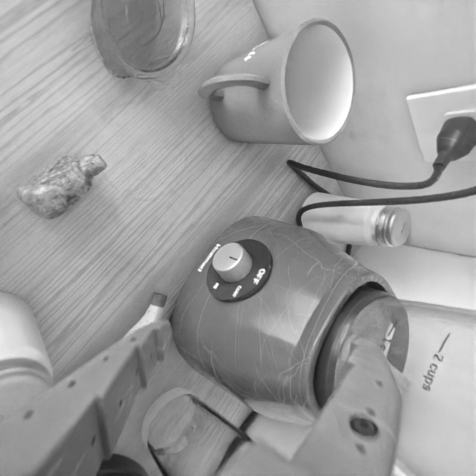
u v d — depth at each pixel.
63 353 0.280
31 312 0.246
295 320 0.256
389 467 0.065
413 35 0.280
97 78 0.266
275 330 0.258
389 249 0.486
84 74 0.260
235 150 0.351
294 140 0.277
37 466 0.063
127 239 0.297
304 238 0.301
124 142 0.284
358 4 0.287
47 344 0.271
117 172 0.284
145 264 0.310
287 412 0.277
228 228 0.344
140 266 0.307
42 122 0.249
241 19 0.334
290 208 0.412
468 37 0.261
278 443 0.392
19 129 0.241
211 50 0.319
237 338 0.269
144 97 0.289
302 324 0.253
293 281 0.272
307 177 0.413
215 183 0.342
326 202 0.342
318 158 0.429
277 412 0.287
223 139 0.341
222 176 0.346
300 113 0.332
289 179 0.404
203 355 0.293
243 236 0.324
